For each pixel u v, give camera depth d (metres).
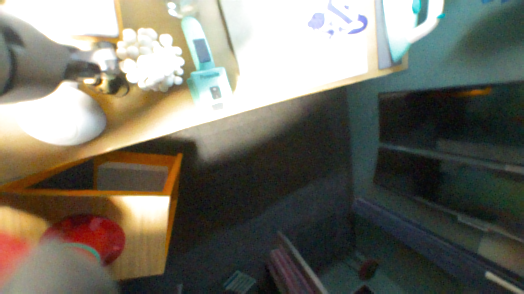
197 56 0.279
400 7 0.469
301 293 1.043
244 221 1.496
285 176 1.575
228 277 1.550
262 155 1.428
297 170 1.620
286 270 1.210
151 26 0.294
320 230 1.958
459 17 0.775
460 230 1.083
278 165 1.516
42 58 0.110
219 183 1.323
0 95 0.095
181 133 1.132
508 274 0.856
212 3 0.326
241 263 1.588
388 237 1.702
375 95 1.332
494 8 0.672
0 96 0.095
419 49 0.968
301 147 1.580
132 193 0.523
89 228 0.450
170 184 0.644
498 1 0.656
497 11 0.668
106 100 0.290
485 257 0.943
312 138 1.612
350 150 1.795
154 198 0.532
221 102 0.334
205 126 1.188
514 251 0.865
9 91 0.097
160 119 0.334
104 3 0.245
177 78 0.283
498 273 0.858
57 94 0.222
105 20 0.251
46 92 0.124
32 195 0.403
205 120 0.371
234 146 1.309
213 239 1.406
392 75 1.161
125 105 0.304
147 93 0.315
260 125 1.362
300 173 1.643
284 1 0.373
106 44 0.157
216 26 0.338
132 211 0.512
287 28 0.390
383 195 1.594
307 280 1.202
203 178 1.262
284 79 0.416
